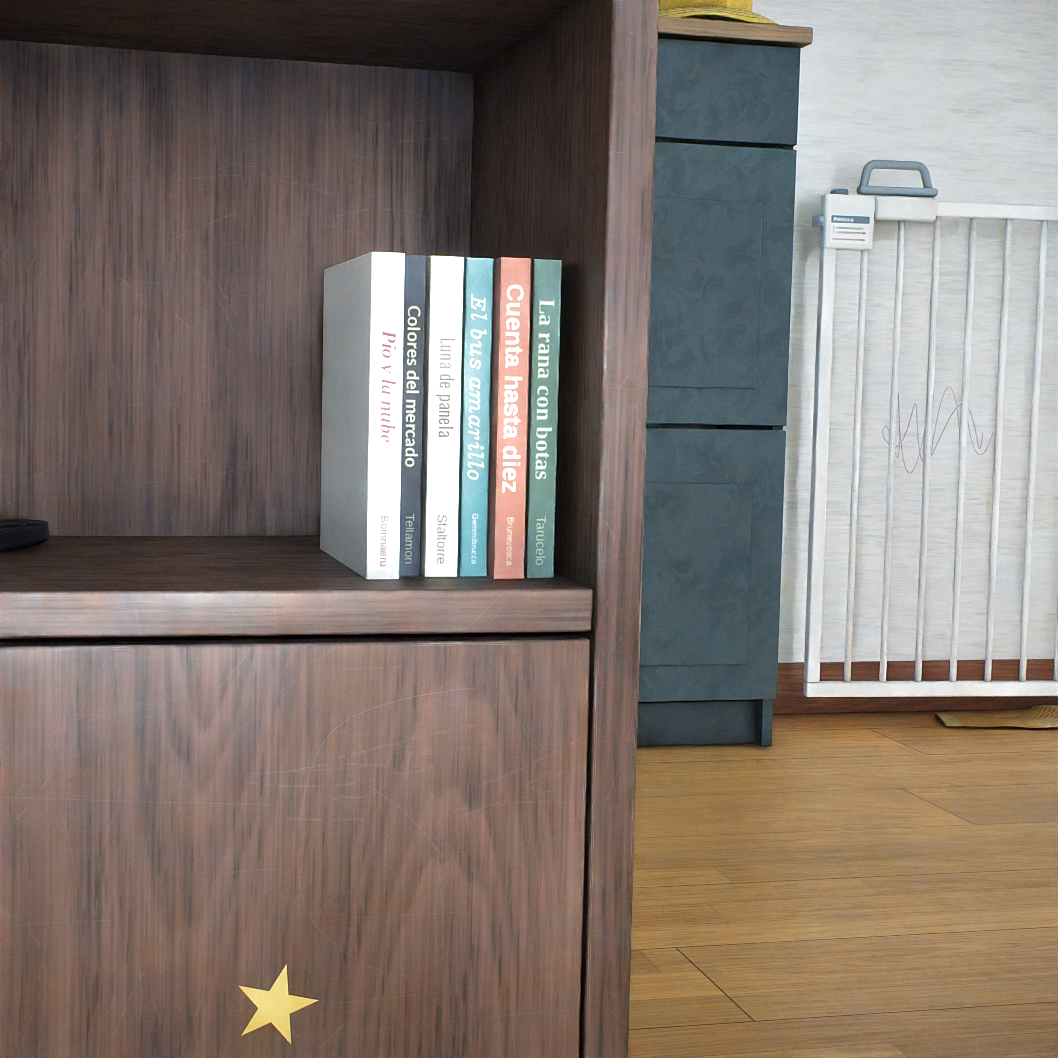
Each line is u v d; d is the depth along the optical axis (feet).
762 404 8.222
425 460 3.109
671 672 8.227
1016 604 9.576
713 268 8.101
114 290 3.716
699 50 8.004
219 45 3.608
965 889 6.101
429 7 3.187
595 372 2.994
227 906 2.879
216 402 3.787
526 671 2.967
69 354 3.705
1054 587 9.623
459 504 3.139
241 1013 2.900
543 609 2.979
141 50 3.689
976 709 9.529
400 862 2.943
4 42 3.623
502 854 2.984
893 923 5.690
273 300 3.797
